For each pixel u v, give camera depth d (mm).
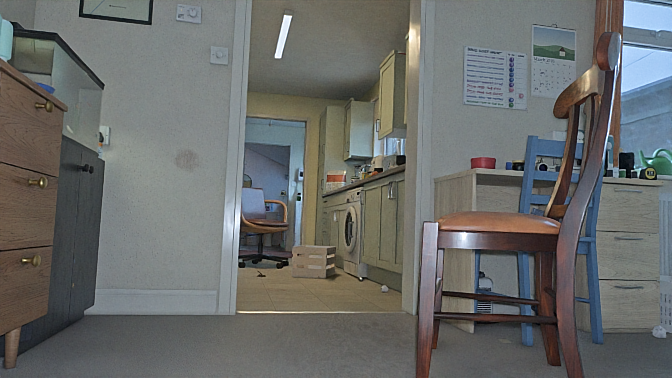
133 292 2297
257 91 7029
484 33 2783
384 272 3920
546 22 2872
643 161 2958
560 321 1326
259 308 2608
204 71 2446
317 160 7175
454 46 2739
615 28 2823
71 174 1810
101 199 2227
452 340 2004
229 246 2399
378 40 4983
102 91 2341
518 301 1713
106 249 2298
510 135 2774
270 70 6067
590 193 1311
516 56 2807
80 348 1652
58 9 2325
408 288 2653
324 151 6647
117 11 2372
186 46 2436
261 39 5077
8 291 1225
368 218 4276
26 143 1281
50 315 1677
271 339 1895
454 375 1506
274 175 12077
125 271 2308
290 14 4358
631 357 1831
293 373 1462
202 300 2357
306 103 7198
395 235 3505
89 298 2124
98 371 1407
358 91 6831
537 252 1702
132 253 2320
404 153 5671
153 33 2407
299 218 9000
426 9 2702
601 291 2288
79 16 2334
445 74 2716
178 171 2388
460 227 1345
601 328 2049
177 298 2334
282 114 7113
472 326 2163
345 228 4895
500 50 2788
